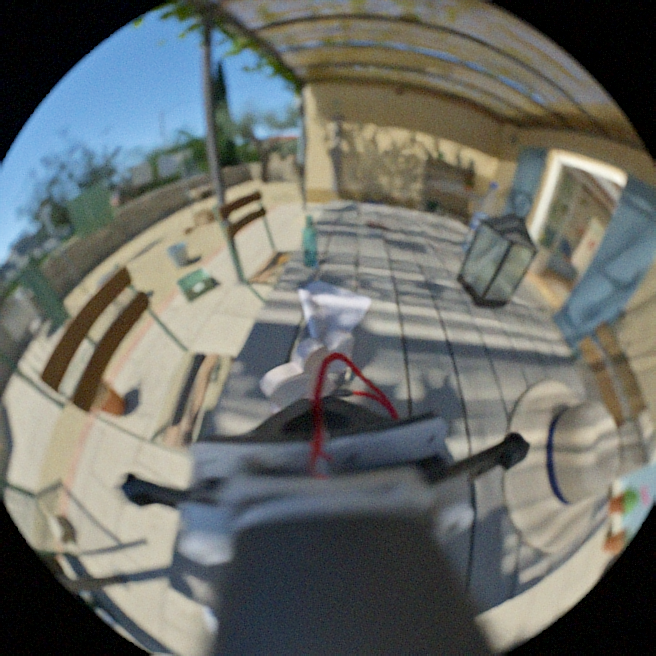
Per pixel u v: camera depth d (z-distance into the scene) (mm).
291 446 57
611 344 251
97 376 289
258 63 760
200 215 2981
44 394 487
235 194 5519
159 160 2025
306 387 214
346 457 56
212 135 759
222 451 53
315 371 204
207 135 752
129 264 2295
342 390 274
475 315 409
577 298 1144
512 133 1466
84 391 237
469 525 142
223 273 1856
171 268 2018
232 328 1350
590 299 943
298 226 2753
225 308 1495
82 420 683
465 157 2430
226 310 1479
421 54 605
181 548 112
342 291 442
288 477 55
